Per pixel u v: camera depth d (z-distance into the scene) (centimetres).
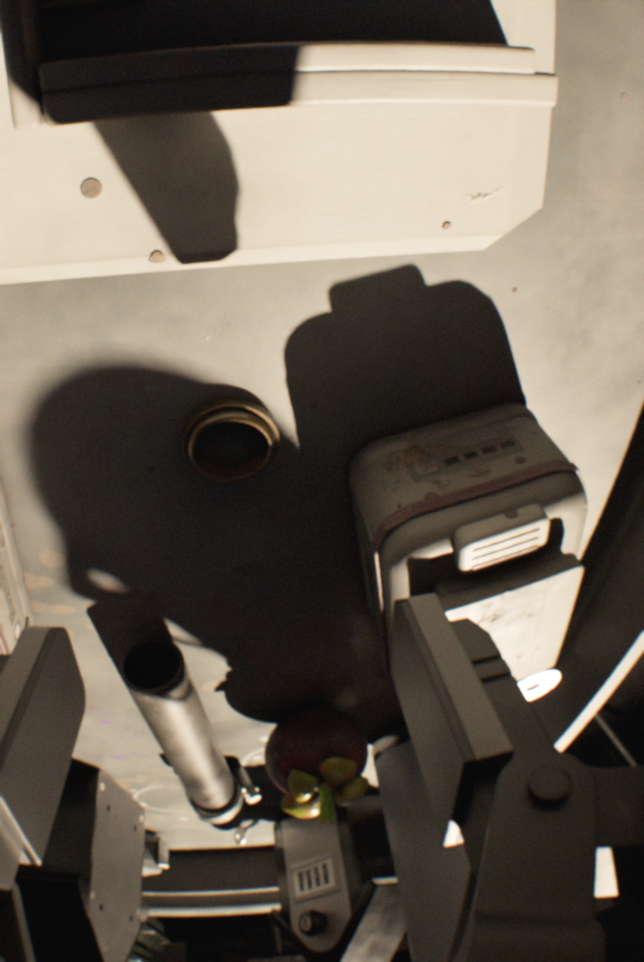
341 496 20.8
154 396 18.8
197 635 24.5
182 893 39.4
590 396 19.3
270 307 17.5
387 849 30.8
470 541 14.5
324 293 17.3
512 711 6.0
